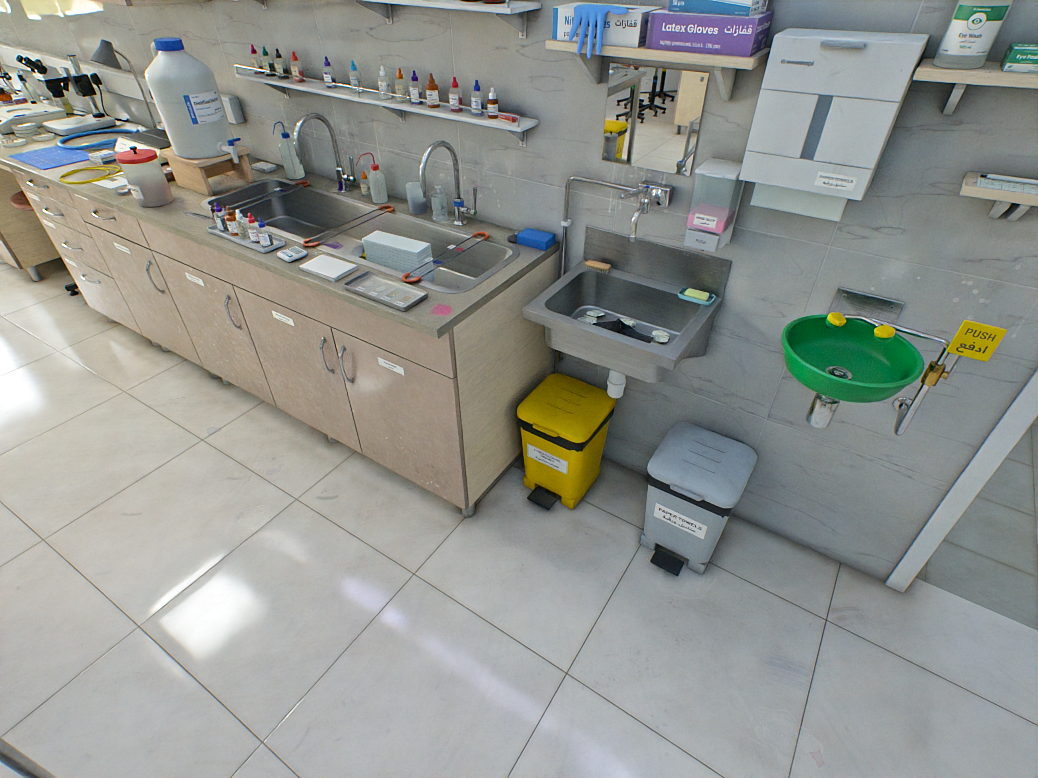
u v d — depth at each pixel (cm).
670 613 184.5
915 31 118.9
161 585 193.5
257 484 227.6
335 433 229.7
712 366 186.0
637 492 223.6
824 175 130.0
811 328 147.1
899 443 165.5
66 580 195.5
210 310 233.0
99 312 328.7
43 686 169.1
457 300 163.0
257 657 174.3
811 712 162.2
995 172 123.5
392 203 220.2
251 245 187.7
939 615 184.9
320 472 232.4
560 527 210.6
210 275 216.9
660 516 189.0
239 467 234.8
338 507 218.3
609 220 178.8
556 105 168.8
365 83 204.4
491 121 172.9
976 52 108.5
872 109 119.4
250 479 229.7
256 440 247.1
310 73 216.6
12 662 174.7
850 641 177.9
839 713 162.1
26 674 171.9
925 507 171.6
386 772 150.8
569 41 143.5
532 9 153.9
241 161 233.1
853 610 185.8
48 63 310.4
